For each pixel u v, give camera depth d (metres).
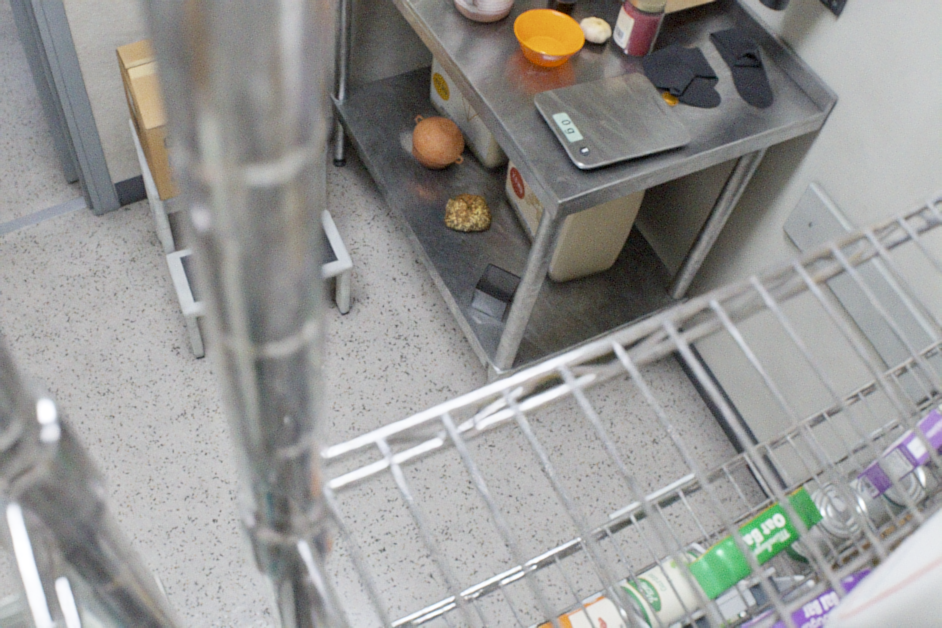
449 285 1.960
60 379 2.103
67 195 2.425
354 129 2.220
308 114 0.122
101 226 2.365
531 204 1.952
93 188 2.292
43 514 0.179
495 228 2.051
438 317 2.220
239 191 0.129
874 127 1.327
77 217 2.382
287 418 0.195
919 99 1.216
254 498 0.244
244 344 0.166
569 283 1.968
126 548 0.243
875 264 1.401
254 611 1.806
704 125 1.371
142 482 1.962
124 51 1.775
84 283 2.261
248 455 0.217
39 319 2.197
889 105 1.280
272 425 0.197
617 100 1.369
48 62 1.941
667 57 1.445
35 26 1.845
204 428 2.041
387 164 2.156
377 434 0.282
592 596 0.962
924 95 1.204
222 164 0.124
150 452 2.004
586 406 0.288
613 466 1.999
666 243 2.047
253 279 0.148
